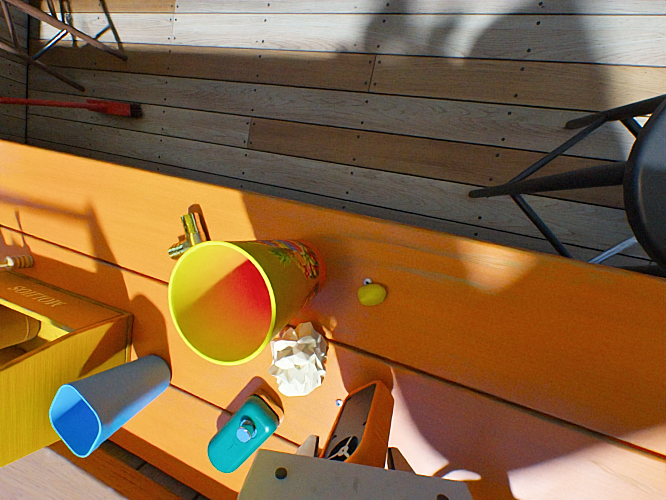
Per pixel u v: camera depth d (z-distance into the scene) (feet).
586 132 2.531
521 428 0.840
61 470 1.299
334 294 0.982
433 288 0.880
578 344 0.777
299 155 4.253
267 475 0.510
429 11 3.546
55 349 1.020
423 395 0.920
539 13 3.215
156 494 1.220
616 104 3.078
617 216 3.166
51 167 1.370
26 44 5.788
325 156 4.131
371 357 0.965
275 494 0.475
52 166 1.367
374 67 3.809
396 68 3.725
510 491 0.866
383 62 3.768
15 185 1.468
